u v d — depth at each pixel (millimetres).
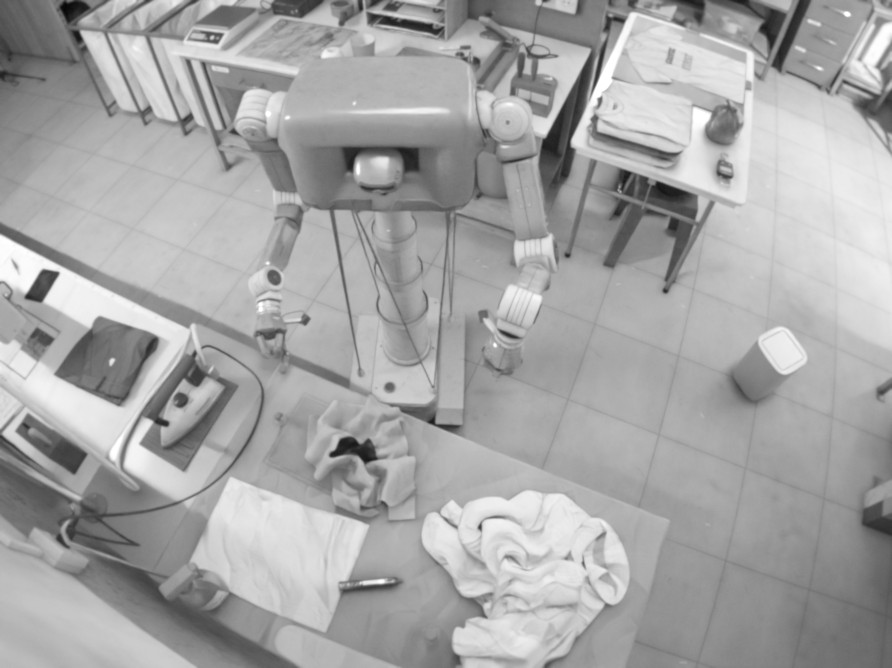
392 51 2166
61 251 2672
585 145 1935
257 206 2793
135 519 1151
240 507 1160
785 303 2474
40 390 1403
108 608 796
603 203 2795
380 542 1129
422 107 1058
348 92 1082
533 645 928
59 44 3645
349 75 1116
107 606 804
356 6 2402
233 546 1115
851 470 2023
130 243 2683
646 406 2204
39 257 1666
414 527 1145
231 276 2557
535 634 933
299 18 2352
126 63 2933
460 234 2678
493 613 955
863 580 1778
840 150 3143
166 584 860
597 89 2128
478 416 2189
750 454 2083
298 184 1229
